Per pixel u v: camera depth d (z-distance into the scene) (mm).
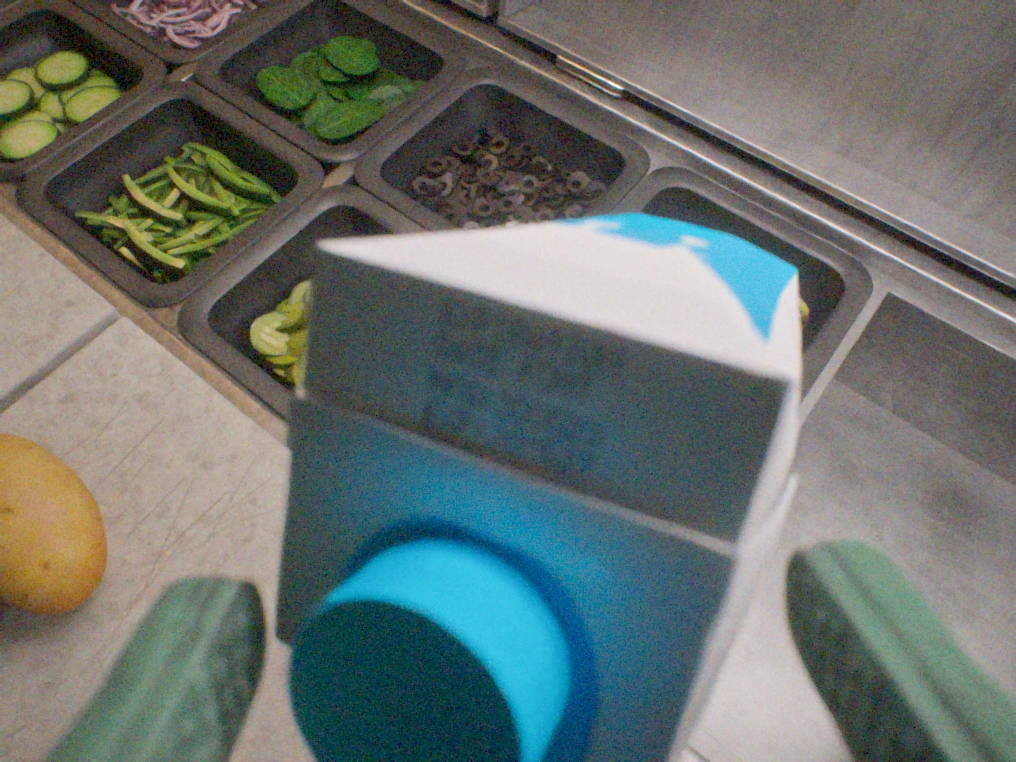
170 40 630
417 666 74
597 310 78
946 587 515
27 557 317
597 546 79
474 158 575
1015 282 449
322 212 512
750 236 519
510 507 82
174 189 555
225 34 600
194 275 481
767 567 520
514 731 72
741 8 487
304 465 93
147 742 70
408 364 85
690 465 75
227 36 599
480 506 83
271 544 365
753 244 523
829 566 91
